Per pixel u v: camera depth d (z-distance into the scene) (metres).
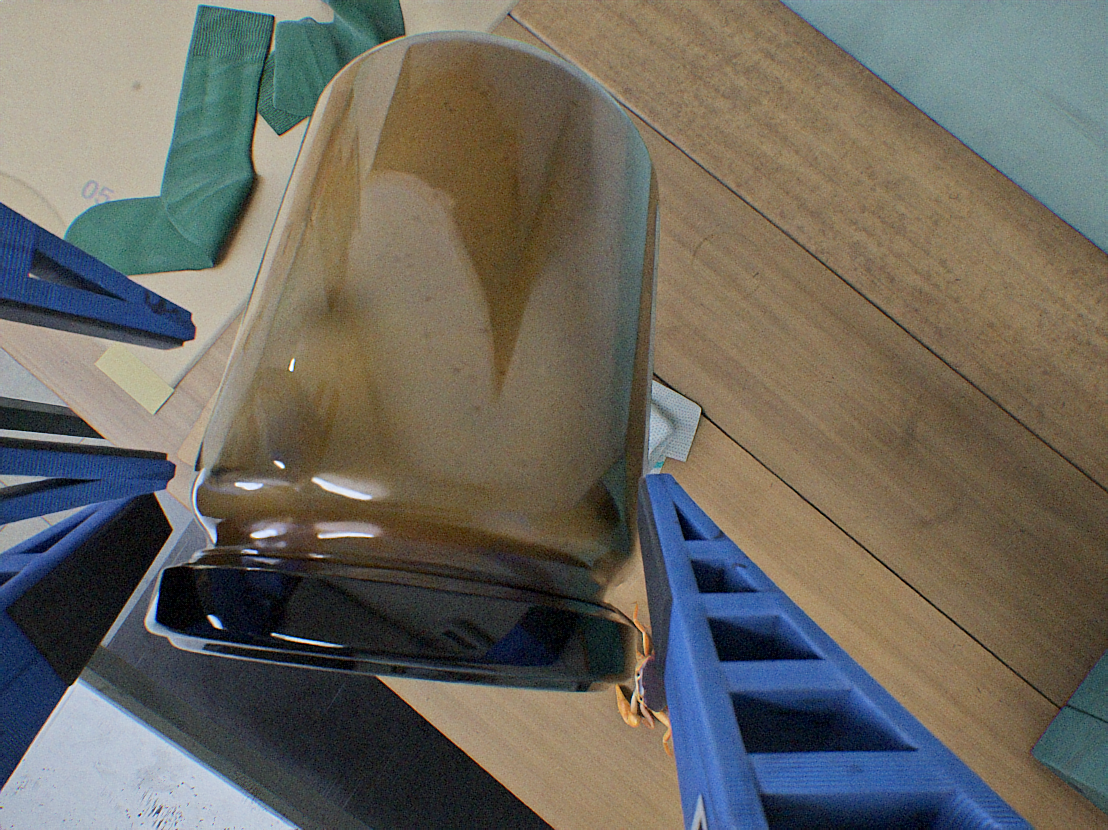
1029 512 0.443
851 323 0.452
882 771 0.050
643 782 0.426
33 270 0.078
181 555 1.003
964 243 0.457
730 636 0.069
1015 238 0.458
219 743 0.423
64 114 0.456
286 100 0.449
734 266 0.454
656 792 0.426
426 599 0.076
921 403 0.448
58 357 0.443
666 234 0.455
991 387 0.449
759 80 0.465
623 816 0.424
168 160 0.453
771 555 0.438
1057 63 0.380
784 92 0.464
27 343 0.444
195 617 0.078
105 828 0.391
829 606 0.436
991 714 0.432
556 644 0.083
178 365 0.443
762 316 0.451
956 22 0.400
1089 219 0.449
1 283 0.068
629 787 0.426
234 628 0.075
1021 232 0.458
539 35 0.467
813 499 0.442
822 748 0.064
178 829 0.391
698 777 0.058
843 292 0.453
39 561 0.080
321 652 0.073
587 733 0.428
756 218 0.457
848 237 0.456
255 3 0.464
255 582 0.076
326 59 0.449
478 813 0.979
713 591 0.080
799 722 0.061
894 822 0.052
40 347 0.444
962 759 0.430
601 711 0.429
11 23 0.461
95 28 0.461
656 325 0.450
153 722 0.402
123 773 0.393
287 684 0.990
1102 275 0.456
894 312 0.453
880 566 0.439
